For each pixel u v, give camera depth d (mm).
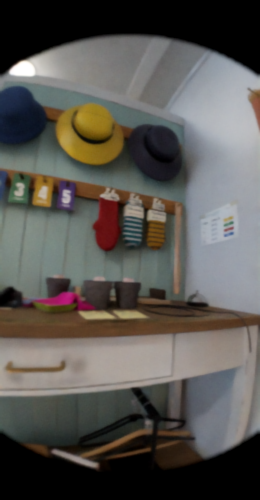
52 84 851
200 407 763
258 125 572
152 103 1311
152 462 475
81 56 953
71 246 810
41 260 764
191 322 447
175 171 969
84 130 744
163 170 927
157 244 880
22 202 720
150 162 900
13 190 713
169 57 947
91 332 368
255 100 574
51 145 827
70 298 506
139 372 416
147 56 941
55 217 801
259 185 623
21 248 744
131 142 911
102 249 790
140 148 897
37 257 760
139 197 919
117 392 803
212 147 865
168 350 446
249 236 653
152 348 433
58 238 796
